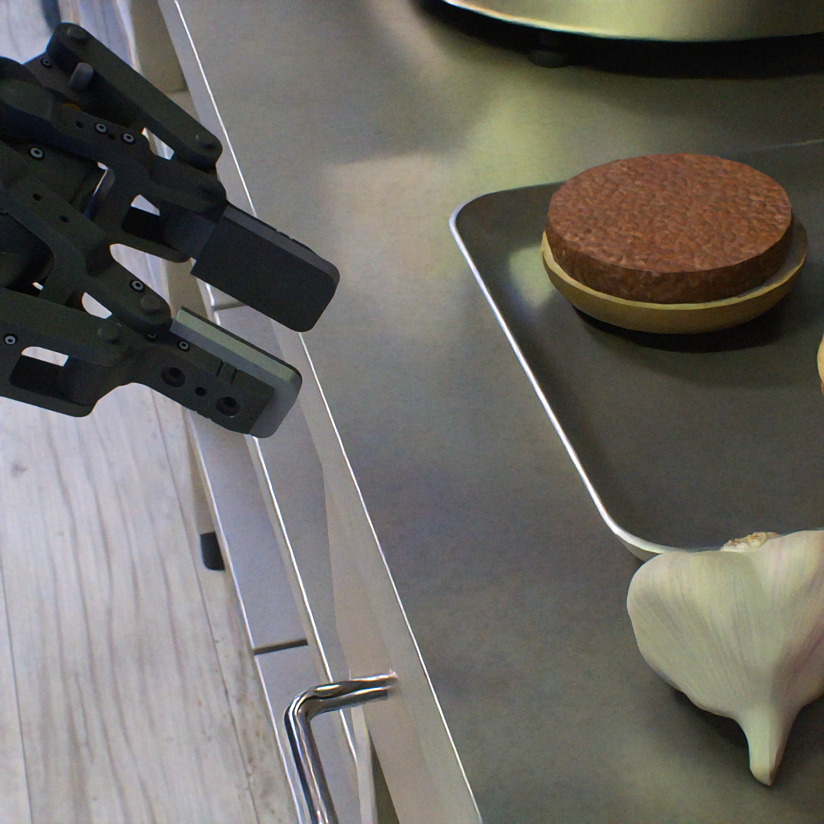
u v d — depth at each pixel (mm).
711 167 793
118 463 2258
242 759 1868
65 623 2038
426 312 788
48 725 1918
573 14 927
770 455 695
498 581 653
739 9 910
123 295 529
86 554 2127
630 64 960
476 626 636
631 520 664
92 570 2105
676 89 936
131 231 579
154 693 1947
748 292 741
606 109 923
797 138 891
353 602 826
